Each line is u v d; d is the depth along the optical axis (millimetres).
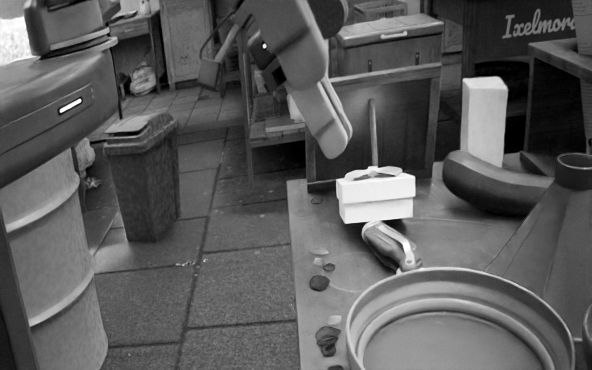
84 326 1952
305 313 557
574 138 708
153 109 5650
